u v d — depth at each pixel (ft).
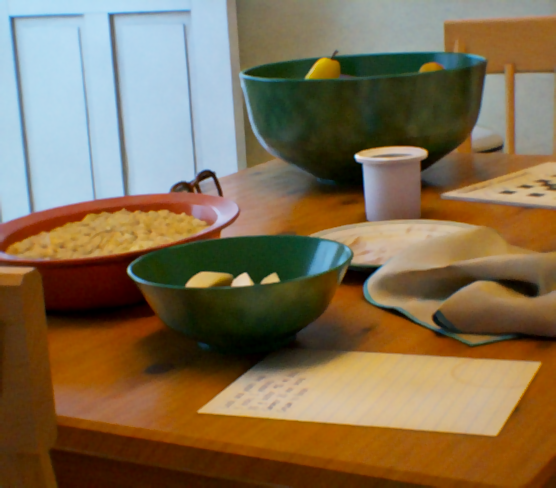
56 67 12.272
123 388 2.792
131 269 3.026
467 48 6.049
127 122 11.982
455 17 10.708
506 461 2.283
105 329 3.237
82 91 12.166
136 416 2.620
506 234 3.964
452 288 3.321
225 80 11.255
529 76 10.501
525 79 10.523
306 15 11.390
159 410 2.645
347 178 4.838
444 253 3.343
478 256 3.336
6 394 1.769
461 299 2.995
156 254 3.176
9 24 12.431
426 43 10.885
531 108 10.550
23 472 1.824
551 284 3.149
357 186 4.874
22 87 12.574
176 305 2.867
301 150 4.730
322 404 2.613
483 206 4.383
